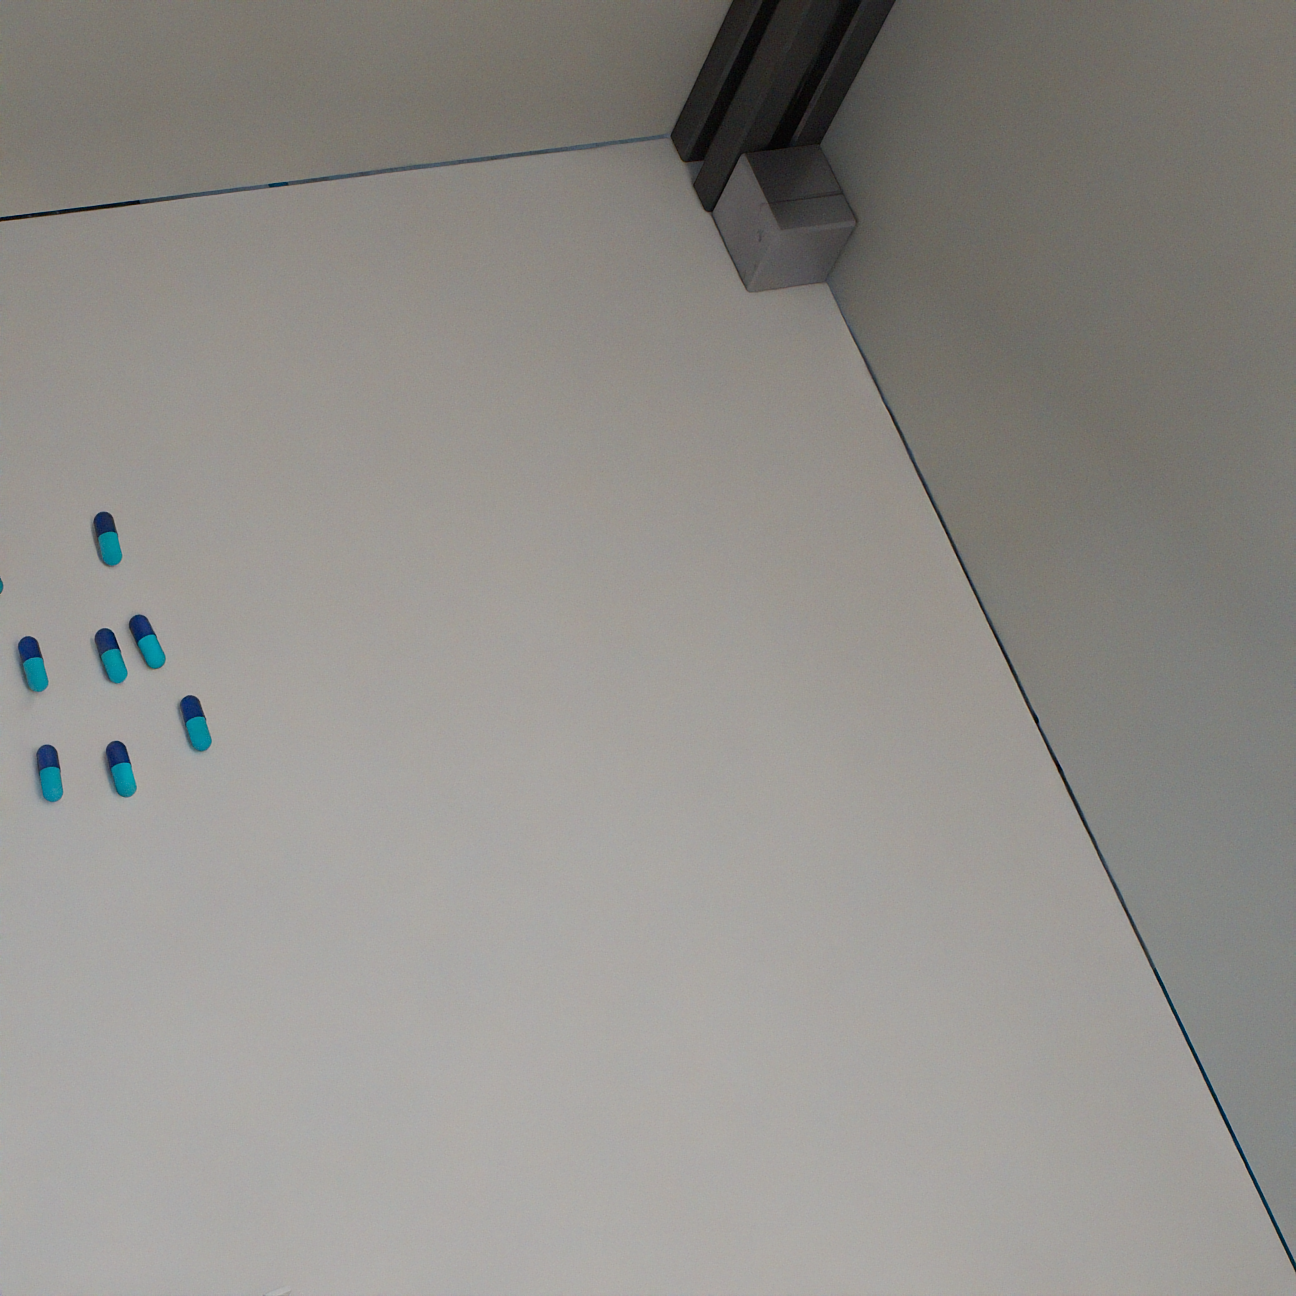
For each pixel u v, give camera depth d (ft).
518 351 4.002
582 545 3.902
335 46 3.819
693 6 3.979
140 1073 3.475
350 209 4.033
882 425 4.089
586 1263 3.505
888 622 3.962
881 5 3.884
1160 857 3.781
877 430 4.084
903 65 3.908
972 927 3.804
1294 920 3.577
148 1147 3.441
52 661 3.662
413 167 5.828
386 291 3.993
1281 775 3.542
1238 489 3.502
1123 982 3.822
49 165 3.841
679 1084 3.624
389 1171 3.495
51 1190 3.395
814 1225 3.590
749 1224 3.571
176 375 3.866
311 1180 3.469
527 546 3.882
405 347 3.964
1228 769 3.626
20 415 3.790
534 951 3.652
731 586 3.929
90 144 3.831
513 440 3.943
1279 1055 3.655
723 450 4.013
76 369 3.836
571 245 4.092
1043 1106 3.724
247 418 3.864
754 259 4.087
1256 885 3.625
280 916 3.594
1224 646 3.584
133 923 3.548
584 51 3.988
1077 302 3.693
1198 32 3.398
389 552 3.832
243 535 3.793
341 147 3.999
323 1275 3.427
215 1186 3.440
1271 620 3.499
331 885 3.626
